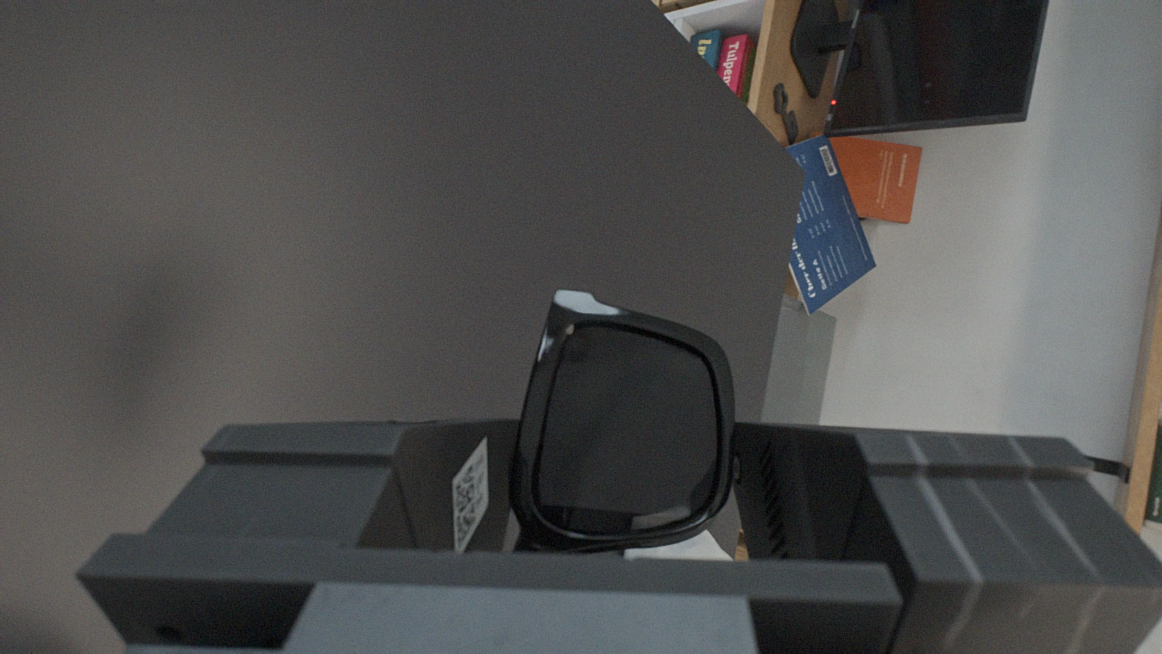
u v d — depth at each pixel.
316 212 0.296
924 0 1.133
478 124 0.365
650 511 0.144
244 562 0.058
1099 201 1.108
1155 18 1.092
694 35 1.293
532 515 0.143
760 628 0.055
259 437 0.076
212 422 0.271
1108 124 1.114
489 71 0.367
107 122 0.230
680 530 0.140
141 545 0.060
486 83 0.366
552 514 0.145
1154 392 0.876
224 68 0.258
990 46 1.027
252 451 0.074
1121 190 1.090
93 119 0.227
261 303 0.281
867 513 0.070
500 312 0.397
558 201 0.427
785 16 1.170
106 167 0.231
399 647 0.050
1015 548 0.061
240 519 0.067
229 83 0.260
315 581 0.056
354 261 0.314
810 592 0.053
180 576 0.057
